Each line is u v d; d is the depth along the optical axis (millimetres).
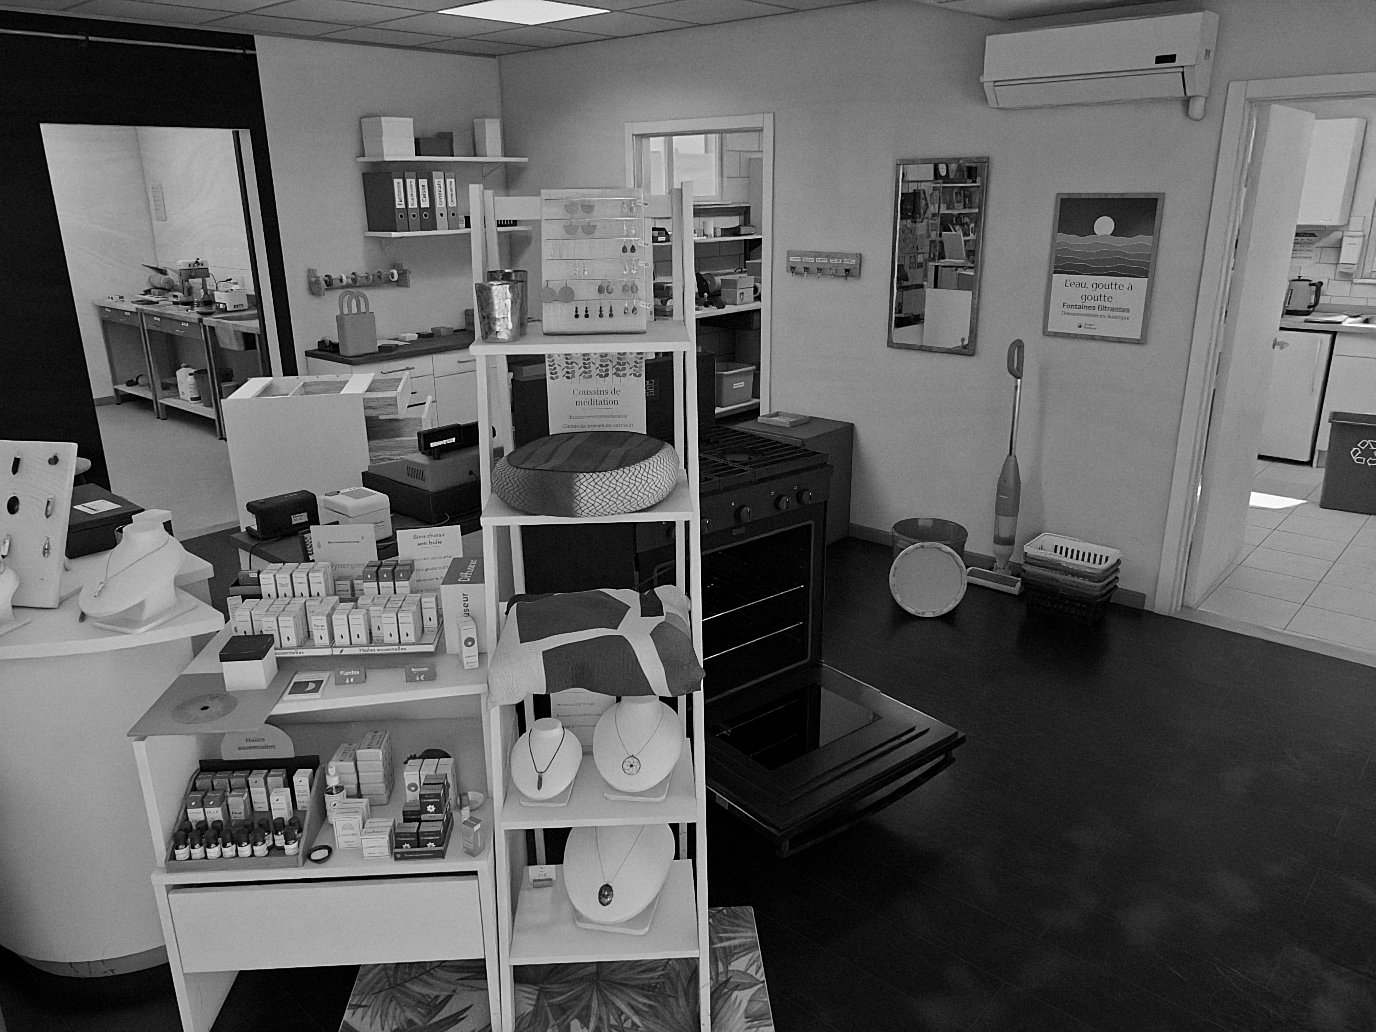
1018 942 2426
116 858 2241
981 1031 2174
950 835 2826
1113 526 4297
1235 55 3598
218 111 5012
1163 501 4133
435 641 2180
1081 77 3784
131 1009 2263
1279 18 3486
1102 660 3840
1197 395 3939
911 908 2545
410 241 5955
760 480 2980
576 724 2289
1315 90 3456
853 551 5007
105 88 4626
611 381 2156
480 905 2071
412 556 2407
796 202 4974
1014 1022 2196
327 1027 2207
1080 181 4054
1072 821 2880
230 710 1981
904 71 4440
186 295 8351
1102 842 2788
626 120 5588
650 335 1922
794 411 5287
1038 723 3401
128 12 4507
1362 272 6436
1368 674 3705
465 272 6285
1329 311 6551
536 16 4764
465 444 3376
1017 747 3259
